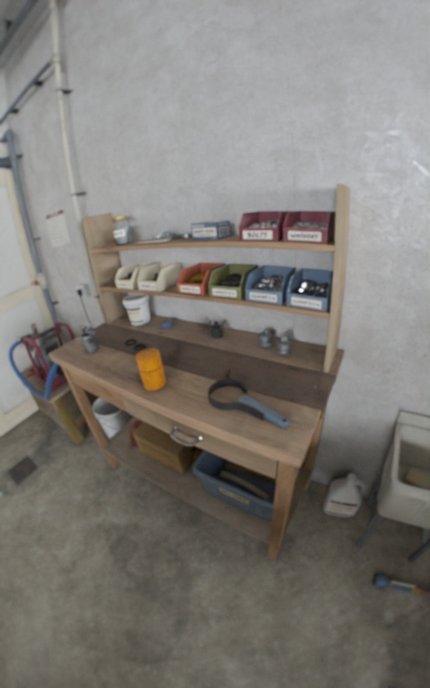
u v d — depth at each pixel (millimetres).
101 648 686
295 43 514
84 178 1218
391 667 522
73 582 938
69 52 837
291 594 883
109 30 702
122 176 1092
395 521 1078
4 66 1073
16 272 1753
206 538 1162
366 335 882
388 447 1031
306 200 776
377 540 1018
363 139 593
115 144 1019
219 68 658
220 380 810
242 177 841
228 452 758
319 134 648
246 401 723
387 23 363
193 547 1123
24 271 1809
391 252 713
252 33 543
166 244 931
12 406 1903
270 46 550
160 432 1331
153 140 925
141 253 1262
